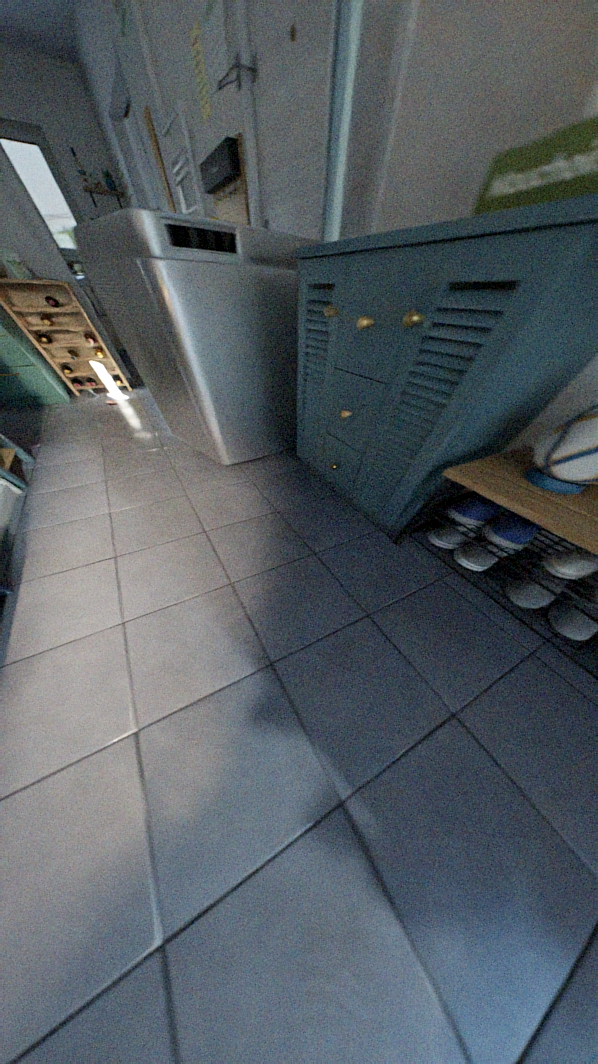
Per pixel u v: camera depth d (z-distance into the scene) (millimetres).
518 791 483
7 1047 308
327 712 566
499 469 613
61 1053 306
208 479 1255
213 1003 331
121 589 781
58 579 801
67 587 781
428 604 775
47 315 1811
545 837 442
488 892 399
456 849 429
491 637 704
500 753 523
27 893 386
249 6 830
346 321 654
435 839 437
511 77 479
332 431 952
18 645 651
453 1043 317
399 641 688
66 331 1986
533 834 444
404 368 580
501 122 512
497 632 715
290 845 428
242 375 966
